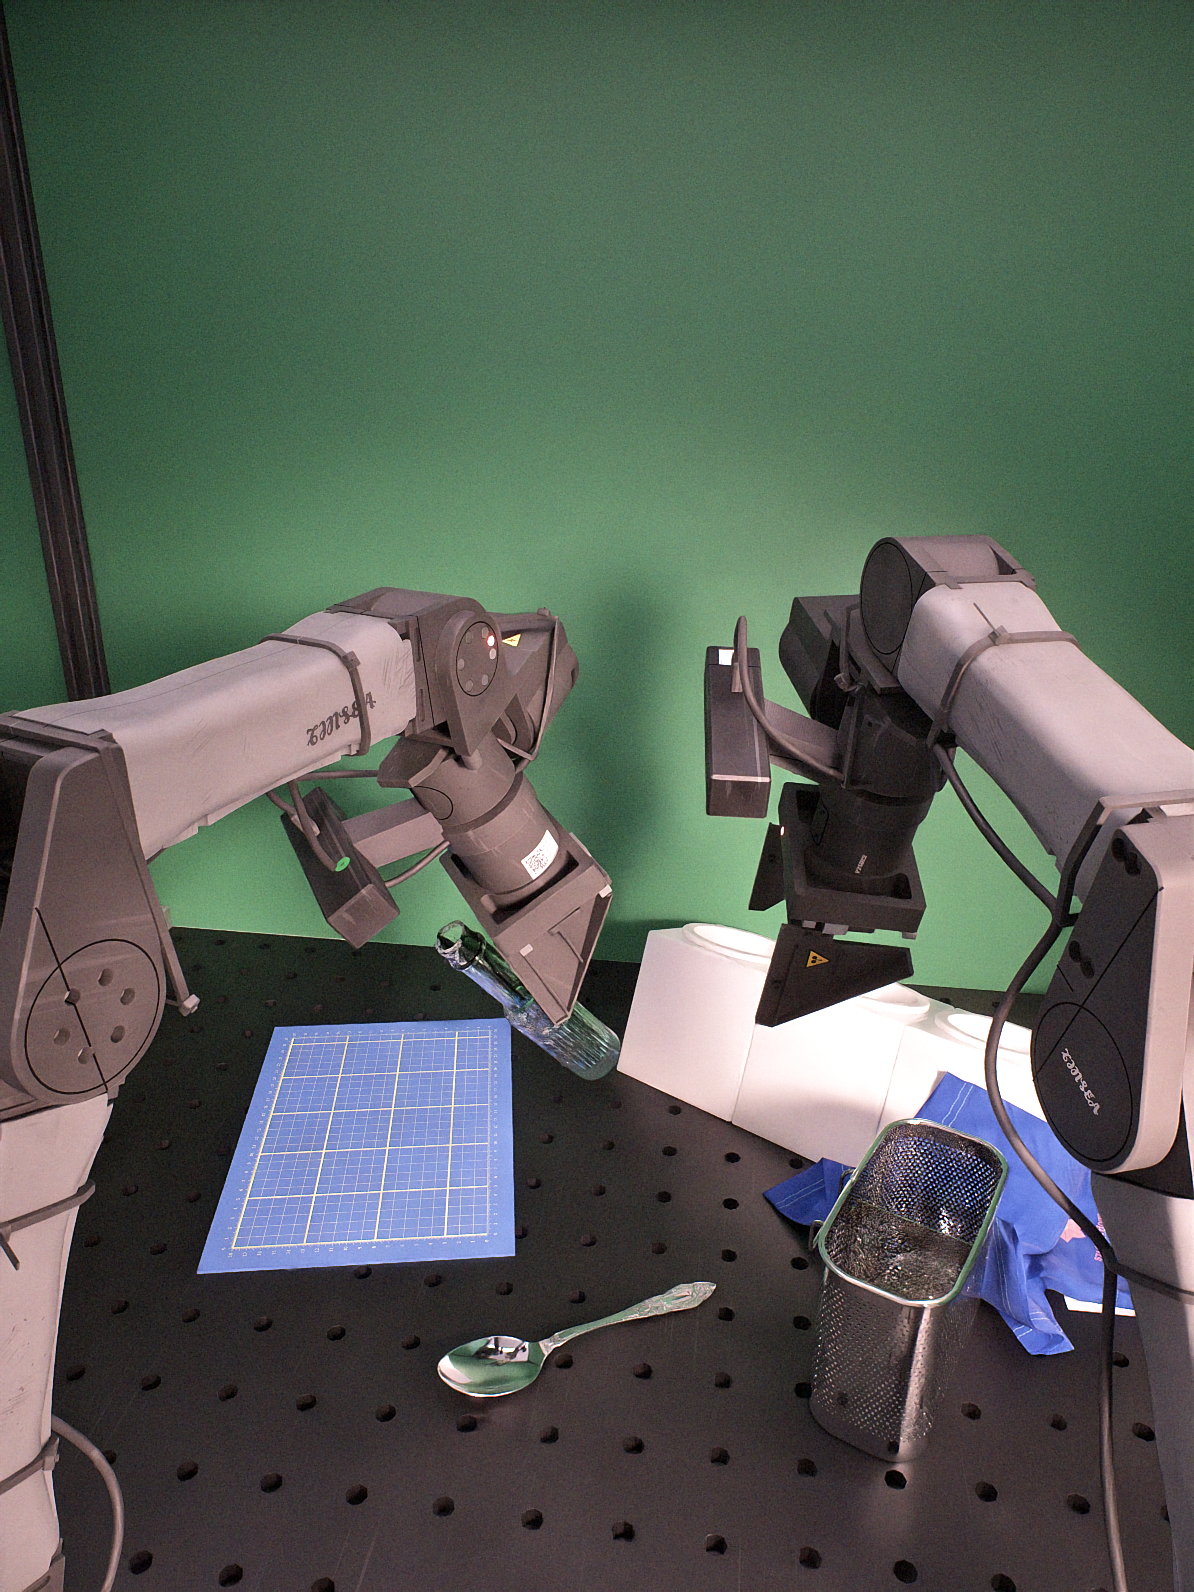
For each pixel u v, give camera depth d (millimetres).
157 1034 1055
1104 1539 620
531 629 649
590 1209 850
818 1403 678
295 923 1224
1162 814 374
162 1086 983
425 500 1036
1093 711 431
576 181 924
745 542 1011
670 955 985
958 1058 840
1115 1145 377
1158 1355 388
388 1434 674
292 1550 609
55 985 371
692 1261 803
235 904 1226
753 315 943
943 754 497
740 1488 645
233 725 442
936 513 981
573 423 994
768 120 890
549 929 657
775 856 719
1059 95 858
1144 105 853
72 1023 379
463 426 1007
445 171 934
